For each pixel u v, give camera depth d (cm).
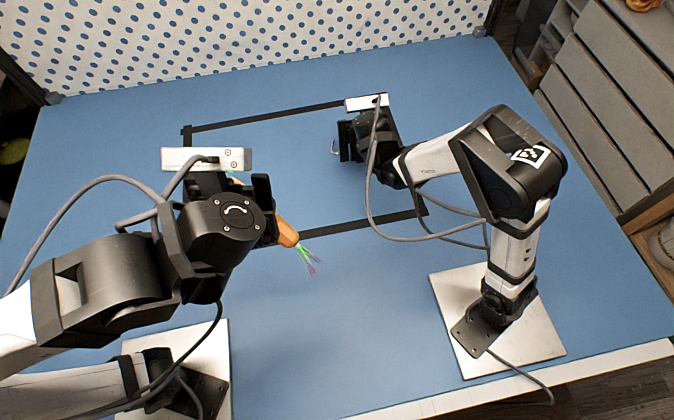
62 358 69.6
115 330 29.8
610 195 173.4
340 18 103.4
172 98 105.1
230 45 103.4
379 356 68.7
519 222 44.6
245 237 30.9
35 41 91.1
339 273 77.2
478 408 135.5
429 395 65.3
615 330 70.3
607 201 159.7
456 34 116.8
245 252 32.6
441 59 111.6
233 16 96.3
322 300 74.4
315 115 100.7
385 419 63.7
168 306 31.1
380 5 102.5
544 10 197.3
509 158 41.8
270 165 92.2
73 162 93.9
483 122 46.6
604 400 136.1
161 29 95.2
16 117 151.1
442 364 67.8
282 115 100.9
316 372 67.5
